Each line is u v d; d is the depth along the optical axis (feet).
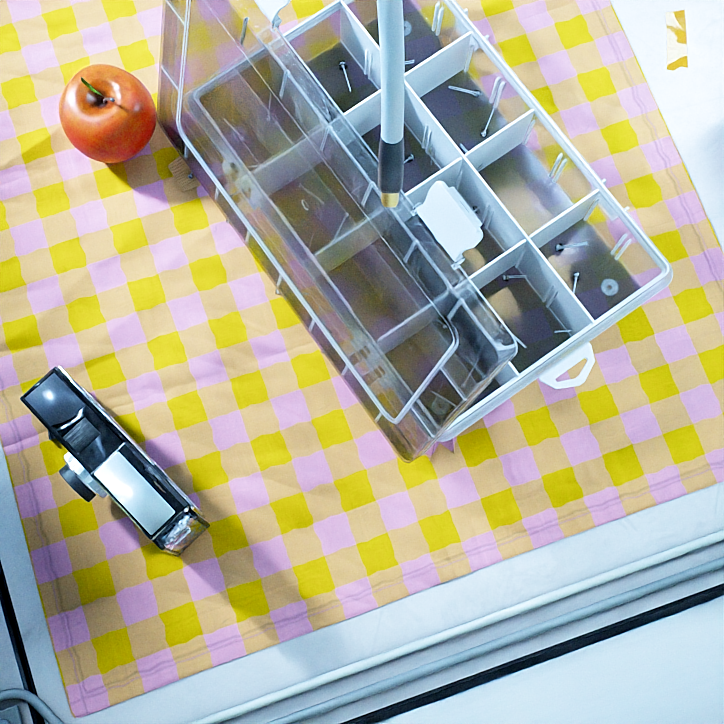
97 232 2.382
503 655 2.177
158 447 2.270
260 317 2.337
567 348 2.178
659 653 1.695
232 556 2.219
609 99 2.458
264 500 2.246
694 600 2.364
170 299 2.346
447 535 2.226
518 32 2.496
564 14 2.506
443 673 2.169
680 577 2.192
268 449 2.271
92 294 2.349
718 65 2.481
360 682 2.165
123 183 2.409
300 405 2.293
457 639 2.184
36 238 2.378
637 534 2.234
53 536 2.228
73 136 2.283
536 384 2.303
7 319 2.335
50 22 2.497
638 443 2.275
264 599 2.199
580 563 2.220
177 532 2.013
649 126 2.443
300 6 2.508
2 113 2.444
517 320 2.334
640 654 1.767
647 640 1.928
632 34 2.499
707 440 2.277
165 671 2.166
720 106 2.457
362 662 2.153
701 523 2.239
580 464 2.265
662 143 2.433
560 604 2.201
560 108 2.453
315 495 2.248
